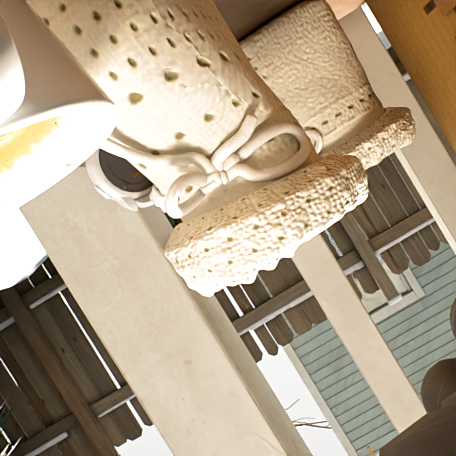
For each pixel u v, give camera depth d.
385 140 0.323
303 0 0.343
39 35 0.103
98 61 0.157
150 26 0.157
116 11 0.153
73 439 4.726
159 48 0.160
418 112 0.510
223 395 0.515
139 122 0.173
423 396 0.116
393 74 0.509
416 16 0.290
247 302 4.512
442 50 0.286
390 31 0.328
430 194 0.515
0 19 0.078
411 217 4.333
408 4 0.291
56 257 0.515
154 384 0.519
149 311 0.514
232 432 0.517
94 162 0.317
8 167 0.141
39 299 4.594
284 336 4.518
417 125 0.511
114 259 0.512
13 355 4.696
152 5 0.158
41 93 0.094
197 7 0.176
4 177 0.142
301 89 0.337
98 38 0.155
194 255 0.197
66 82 0.100
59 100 0.096
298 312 4.503
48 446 4.691
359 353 0.532
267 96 0.199
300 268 0.529
